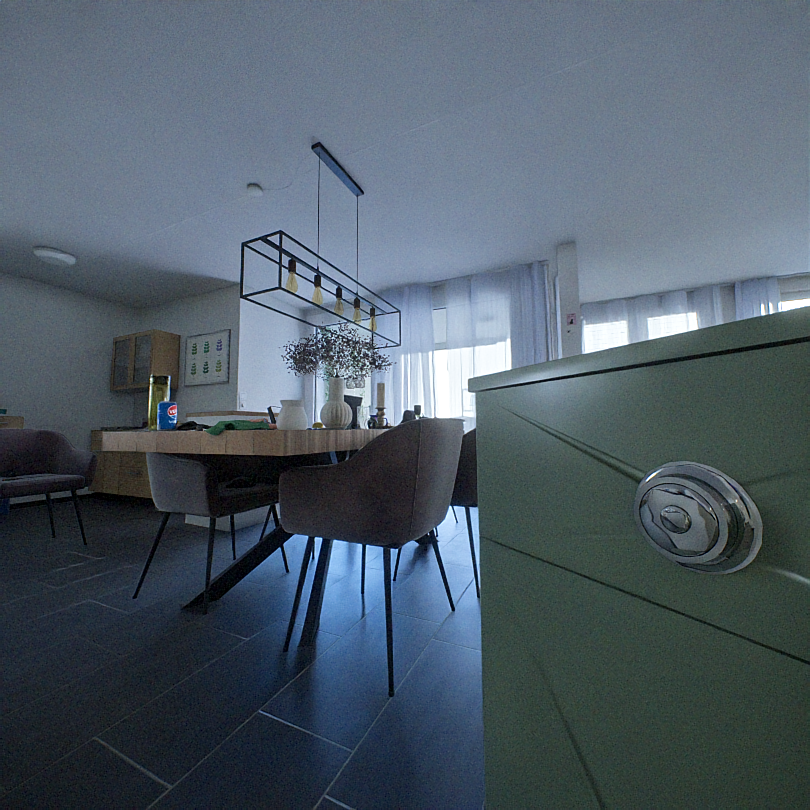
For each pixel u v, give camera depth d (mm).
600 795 303
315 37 1500
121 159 2157
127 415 4579
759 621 220
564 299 3154
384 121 1910
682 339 256
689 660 251
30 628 1396
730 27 1478
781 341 213
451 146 2082
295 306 4705
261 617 1462
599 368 310
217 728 915
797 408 208
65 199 2519
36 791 758
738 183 2421
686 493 237
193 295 4291
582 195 2530
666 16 1436
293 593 1677
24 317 3757
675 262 3564
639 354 281
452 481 1356
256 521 2955
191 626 1399
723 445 238
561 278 3177
